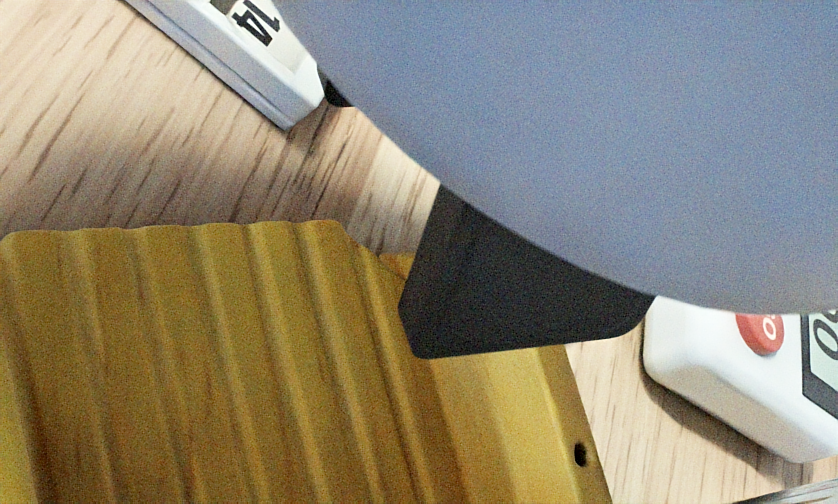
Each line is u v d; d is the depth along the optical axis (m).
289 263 0.171
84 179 0.159
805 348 0.246
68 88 0.162
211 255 0.161
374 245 0.196
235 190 0.178
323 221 0.179
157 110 0.173
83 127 0.162
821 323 0.256
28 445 0.130
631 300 0.076
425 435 0.176
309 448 0.161
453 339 0.072
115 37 0.172
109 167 0.163
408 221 0.204
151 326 0.150
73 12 0.168
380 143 0.207
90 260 0.146
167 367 0.149
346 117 0.203
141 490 0.138
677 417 0.241
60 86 0.161
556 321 0.075
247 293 0.163
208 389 0.152
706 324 0.223
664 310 0.233
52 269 0.141
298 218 0.186
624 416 0.227
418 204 0.208
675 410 0.241
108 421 0.140
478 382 0.175
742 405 0.233
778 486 0.261
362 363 0.173
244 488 0.150
